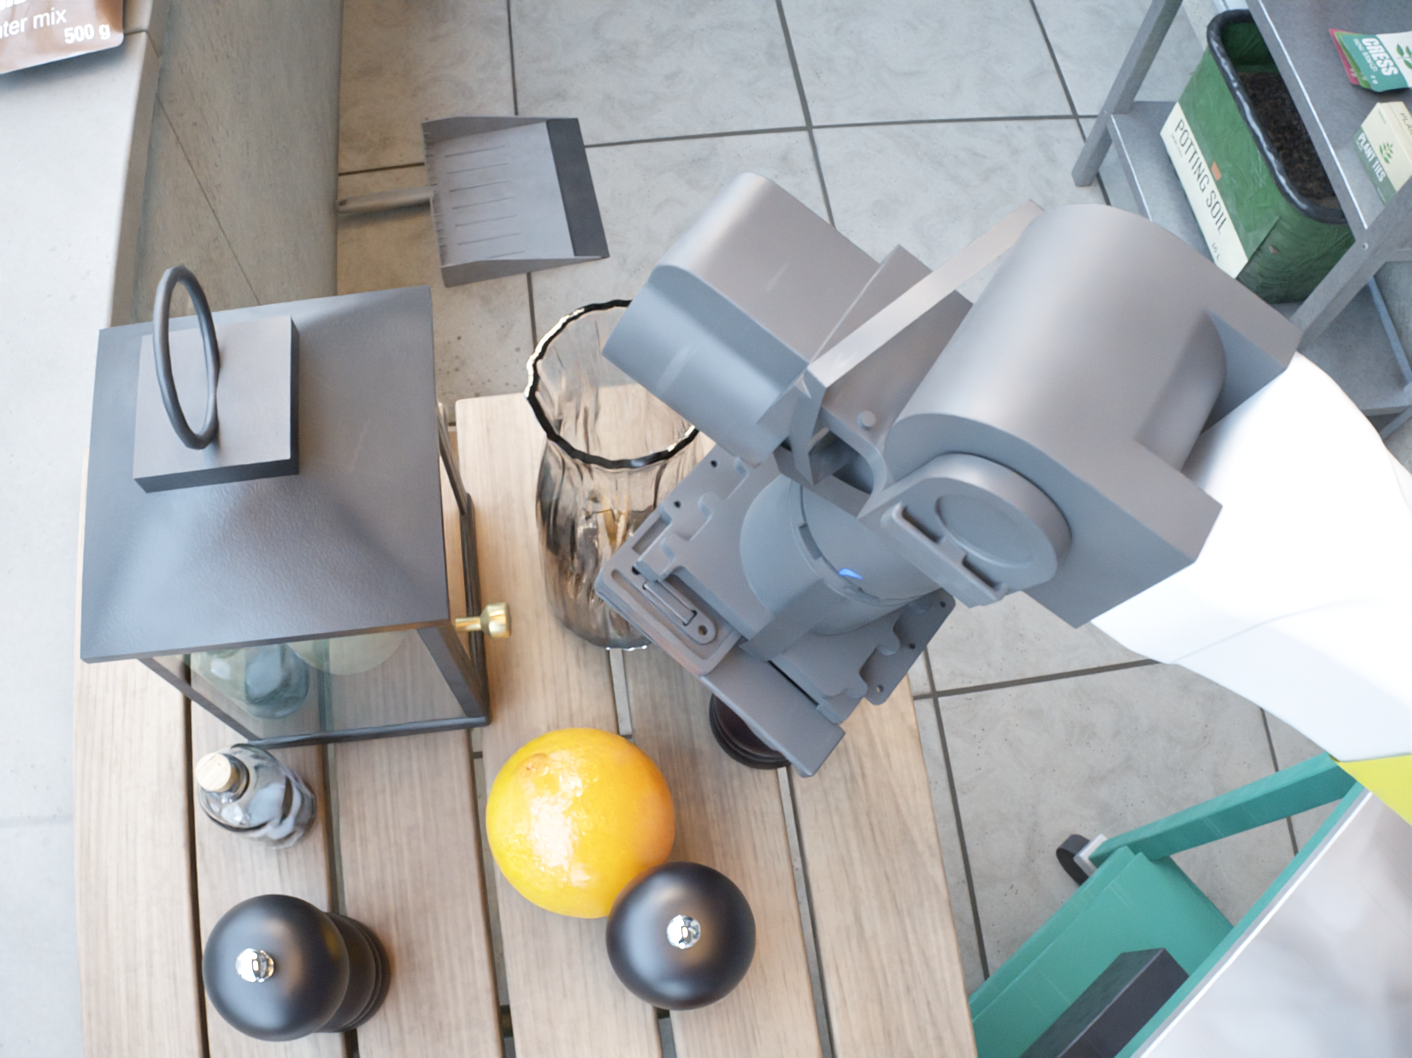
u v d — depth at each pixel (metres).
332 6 1.601
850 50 1.714
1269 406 0.244
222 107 1.010
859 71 1.699
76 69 0.749
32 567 0.620
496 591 0.607
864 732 0.593
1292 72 1.080
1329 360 1.380
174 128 0.869
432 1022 0.530
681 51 1.694
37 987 0.541
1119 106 1.481
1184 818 0.997
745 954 0.448
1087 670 1.392
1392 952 0.606
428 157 1.596
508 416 0.643
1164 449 0.242
